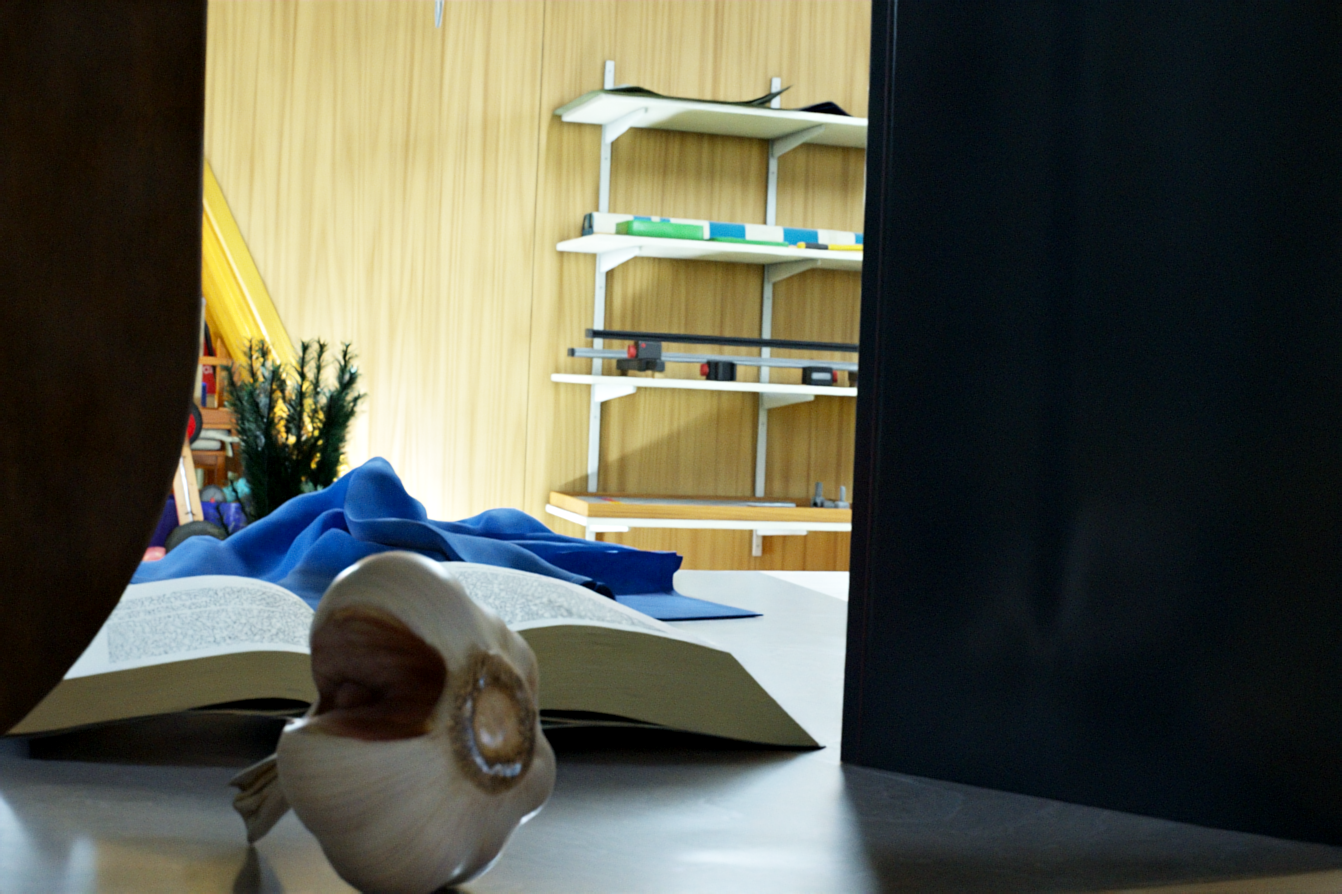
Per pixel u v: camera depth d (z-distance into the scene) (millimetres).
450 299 5553
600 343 5688
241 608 498
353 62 5434
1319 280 386
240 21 5325
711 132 5749
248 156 5350
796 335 5901
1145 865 367
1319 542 386
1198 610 403
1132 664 413
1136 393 413
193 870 331
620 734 485
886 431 453
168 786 395
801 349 5483
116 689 419
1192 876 358
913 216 448
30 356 342
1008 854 373
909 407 449
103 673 418
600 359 5690
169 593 534
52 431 345
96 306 349
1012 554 432
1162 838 390
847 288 5949
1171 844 385
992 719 435
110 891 313
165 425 358
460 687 313
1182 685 405
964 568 440
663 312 5761
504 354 5611
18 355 340
